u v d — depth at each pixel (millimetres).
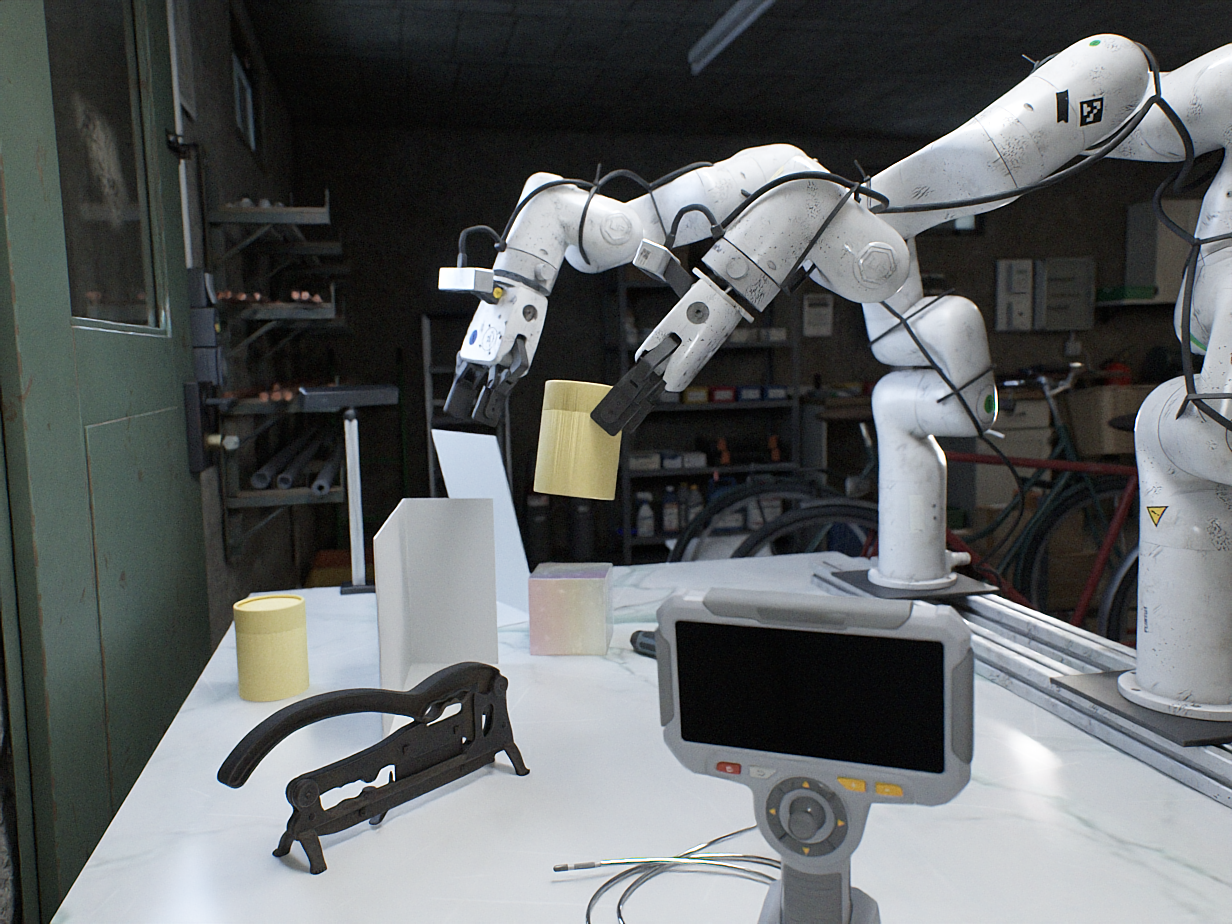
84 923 717
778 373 5741
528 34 3734
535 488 966
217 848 819
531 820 851
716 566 1842
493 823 848
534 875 762
